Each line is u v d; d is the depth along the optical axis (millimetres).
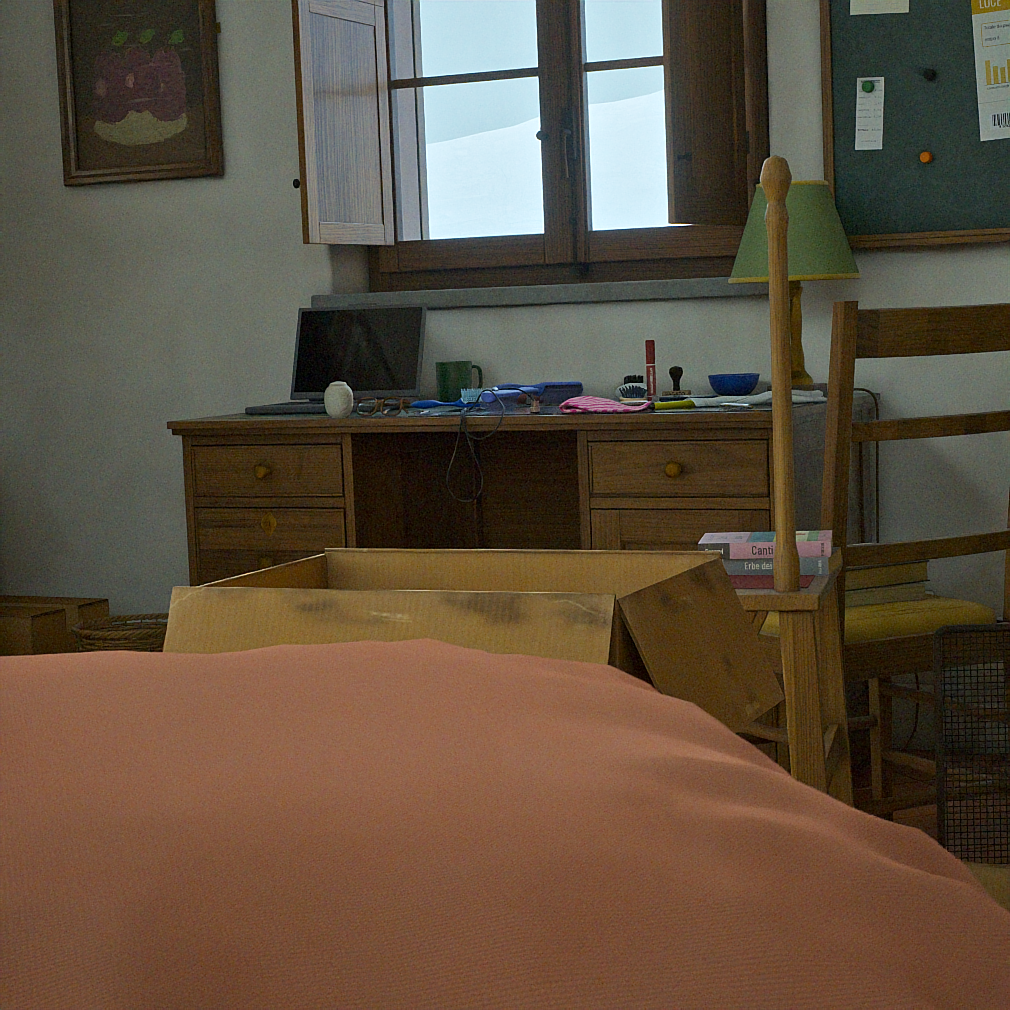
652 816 324
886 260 4531
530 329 4890
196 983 269
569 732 374
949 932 303
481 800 325
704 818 324
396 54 5164
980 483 4494
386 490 4502
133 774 338
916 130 4466
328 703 389
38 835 308
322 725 372
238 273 5198
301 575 2506
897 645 3374
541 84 4988
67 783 333
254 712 382
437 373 4851
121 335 5358
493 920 285
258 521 4458
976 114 4411
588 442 4128
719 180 4643
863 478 4503
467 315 4953
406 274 5226
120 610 5441
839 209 4550
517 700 397
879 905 306
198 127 5196
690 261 4918
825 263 4288
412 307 4781
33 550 5537
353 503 4360
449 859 302
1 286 5497
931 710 4572
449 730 369
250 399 5219
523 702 396
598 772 344
